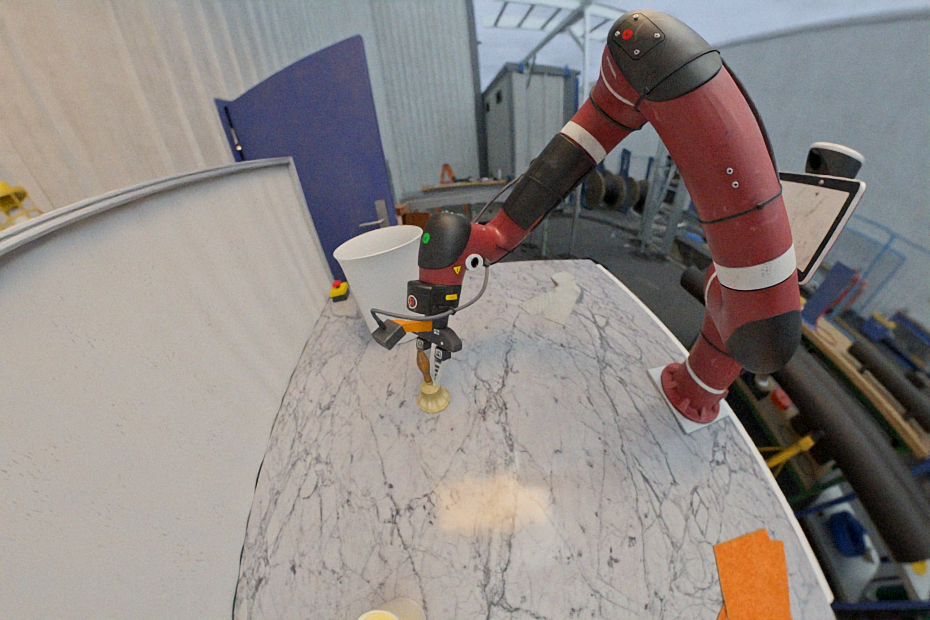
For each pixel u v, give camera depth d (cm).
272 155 85.5
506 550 34.9
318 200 109.1
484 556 34.6
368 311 64.9
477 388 59.7
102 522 10.5
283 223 65.0
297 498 43.1
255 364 53.3
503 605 28.3
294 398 63.1
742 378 112.1
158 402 24.4
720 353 34.5
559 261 105.6
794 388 50.9
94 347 13.6
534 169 32.9
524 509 39.5
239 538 34.2
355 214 116.6
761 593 14.7
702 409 42.1
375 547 36.6
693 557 25.3
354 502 42.8
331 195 107.4
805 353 52.1
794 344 13.9
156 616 11.4
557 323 73.7
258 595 27.7
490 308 82.0
